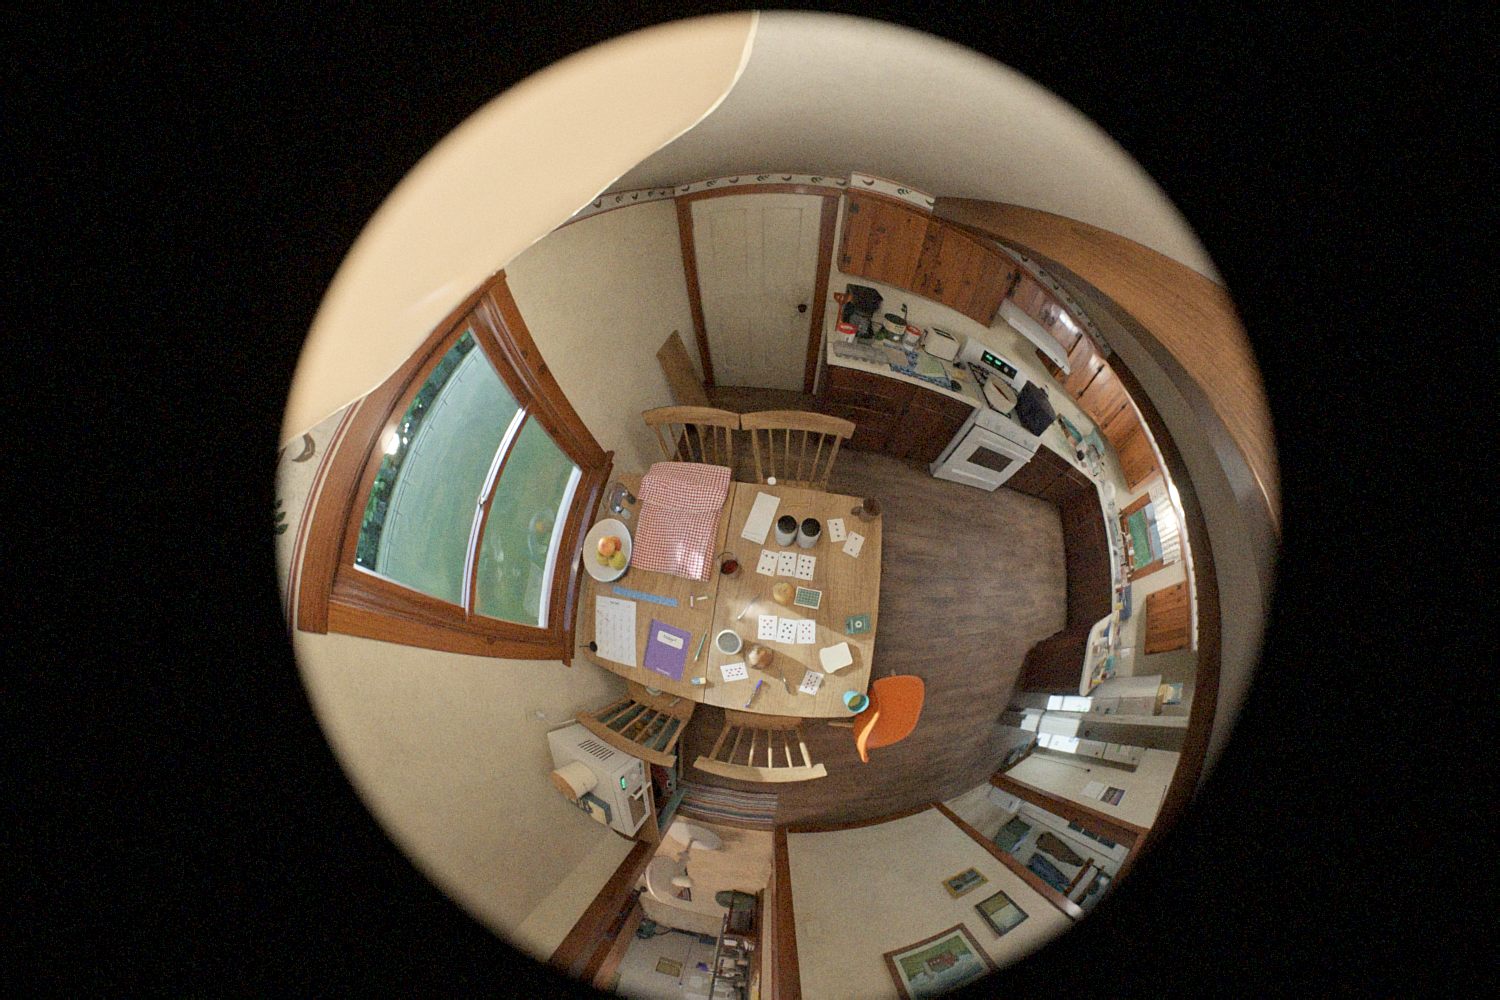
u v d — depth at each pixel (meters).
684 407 1.136
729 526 1.120
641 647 0.929
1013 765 0.842
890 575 1.812
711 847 0.754
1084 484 1.383
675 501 1.132
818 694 0.889
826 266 1.135
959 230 0.394
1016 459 1.506
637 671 0.888
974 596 1.738
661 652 0.925
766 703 0.873
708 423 1.206
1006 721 1.159
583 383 0.810
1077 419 1.275
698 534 1.074
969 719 1.326
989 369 1.398
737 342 1.904
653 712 1.403
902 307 1.314
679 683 0.886
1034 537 1.920
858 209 0.519
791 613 1.005
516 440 0.551
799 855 0.560
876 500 1.076
